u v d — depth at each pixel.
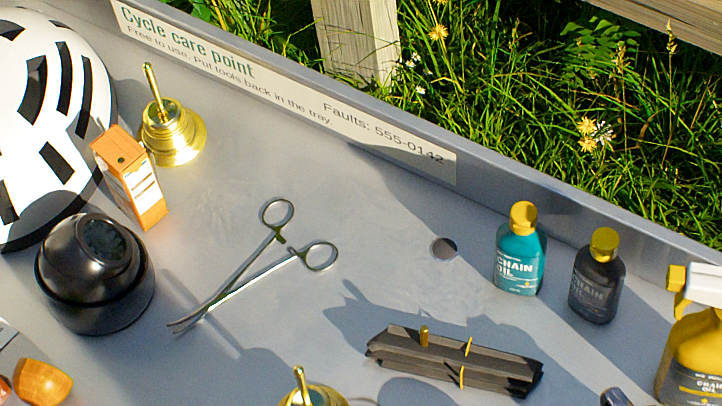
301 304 1.263
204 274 1.286
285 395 1.216
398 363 1.218
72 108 1.291
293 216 1.310
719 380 1.101
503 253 1.189
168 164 1.349
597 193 2.198
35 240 1.307
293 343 1.242
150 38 1.402
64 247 1.192
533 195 1.235
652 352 1.215
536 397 1.200
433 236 1.292
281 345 1.242
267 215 1.316
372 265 1.279
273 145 1.358
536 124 2.256
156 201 1.291
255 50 1.315
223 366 1.235
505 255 1.190
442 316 1.247
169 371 1.235
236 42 1.322
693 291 1.004
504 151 2.225
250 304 1.266
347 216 1.309
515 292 1.247
